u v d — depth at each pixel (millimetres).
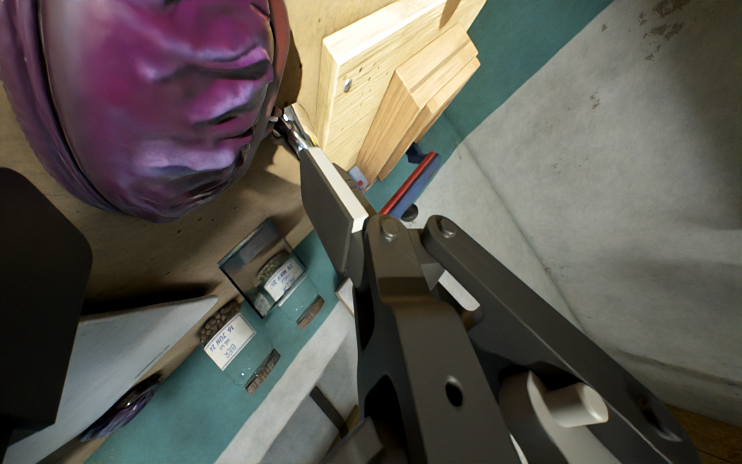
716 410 817
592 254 819
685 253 633
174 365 402
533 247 985
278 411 497
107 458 384
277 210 259
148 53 52
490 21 652
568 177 735
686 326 734
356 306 55
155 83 56
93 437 264
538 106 685
